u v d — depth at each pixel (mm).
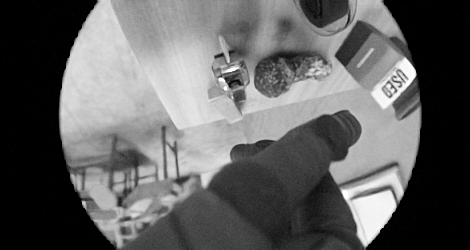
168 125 1820
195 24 157
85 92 1115
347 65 233
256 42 197
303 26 195
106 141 1703
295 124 958
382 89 268
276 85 194
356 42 213
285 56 230
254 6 159
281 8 168
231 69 172
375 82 202
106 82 1123
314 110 750
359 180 552
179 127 299
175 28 154
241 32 180
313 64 216
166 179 1460
